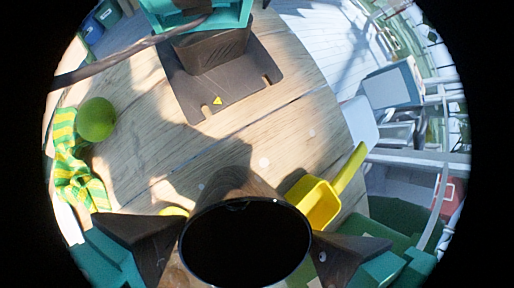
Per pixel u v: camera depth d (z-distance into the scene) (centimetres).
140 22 62.4
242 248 10.5
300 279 15.0
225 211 15.7
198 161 15.6
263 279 6.8
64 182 6.0
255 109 16.7
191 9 5.7
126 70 12.4
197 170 15.6
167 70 13.3
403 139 65.2
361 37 114.2
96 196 11.4
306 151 18.3
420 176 77.4
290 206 6.1
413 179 84.4
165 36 5.5
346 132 19.8
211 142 15.8
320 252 5.8
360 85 110.2
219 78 14.7
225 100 15.0
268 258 8.7
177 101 13.9
